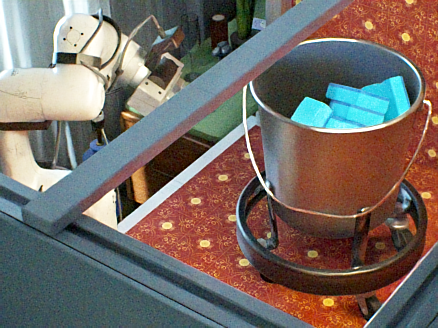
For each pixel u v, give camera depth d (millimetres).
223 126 3160
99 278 876
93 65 1626
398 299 831
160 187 3398
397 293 837
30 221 908
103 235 901
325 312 1913
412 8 2064
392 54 1845
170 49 1816
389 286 1962
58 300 936
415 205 1962
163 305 838
